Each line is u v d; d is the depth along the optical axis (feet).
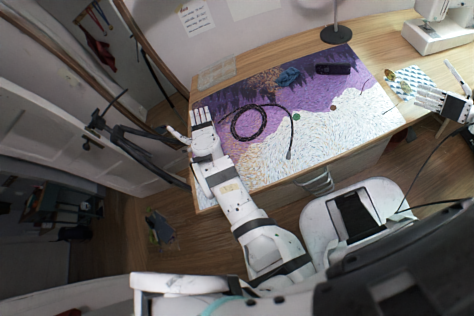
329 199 2.666
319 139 1.744
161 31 1.394
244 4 1.870
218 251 2.840
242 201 1.081
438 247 0.213
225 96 1.975
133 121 1.809
